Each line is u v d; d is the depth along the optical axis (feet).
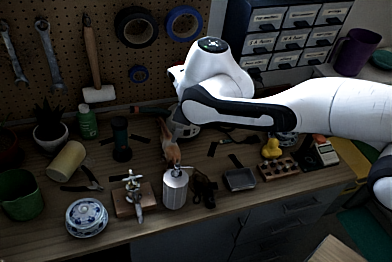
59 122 3.770
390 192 1.618
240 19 3.398
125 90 3.937
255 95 4.855
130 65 3.694
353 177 4.059
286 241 5.321
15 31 3.005
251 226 4.268
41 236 3.164
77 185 3.581
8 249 3.049
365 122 1.744
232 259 5.074
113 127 3.434
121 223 3.335
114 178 3.682
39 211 3.283
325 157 4.105
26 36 3.073
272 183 3.866
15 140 3.470
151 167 3.840
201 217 3.469
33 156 3.780
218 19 3.715
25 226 3.214
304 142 4.046
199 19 3.329
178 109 2.895
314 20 3.557
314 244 6.481
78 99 3.811
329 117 1.868
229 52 2.418
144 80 3.684
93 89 3.603
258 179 3.884
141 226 3.334
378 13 4.506
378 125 1.714
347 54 4.236
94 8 3.088
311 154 4.119
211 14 3.637
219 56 2.365
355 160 6.024
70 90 3.682
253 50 3.551
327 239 3.512
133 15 3.029
